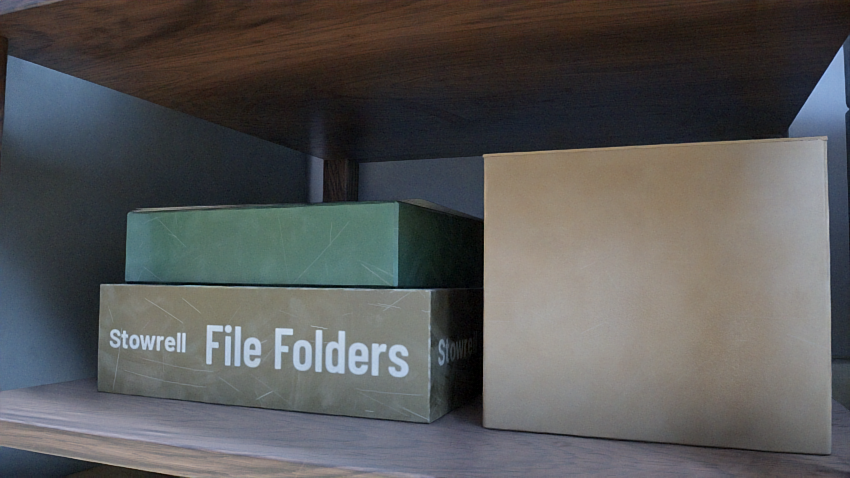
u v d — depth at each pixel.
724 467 0.290
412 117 0.644
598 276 0.349
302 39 0.435
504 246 0.368
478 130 0.697
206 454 0.317
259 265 0.434
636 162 0.346
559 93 0.555
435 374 0.388
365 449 0.320
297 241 0.423
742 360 0.322
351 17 0.397
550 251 0.359
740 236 0.326
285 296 0.414
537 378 0.358
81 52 0.459
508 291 0.366
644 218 0.343
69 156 0.570
